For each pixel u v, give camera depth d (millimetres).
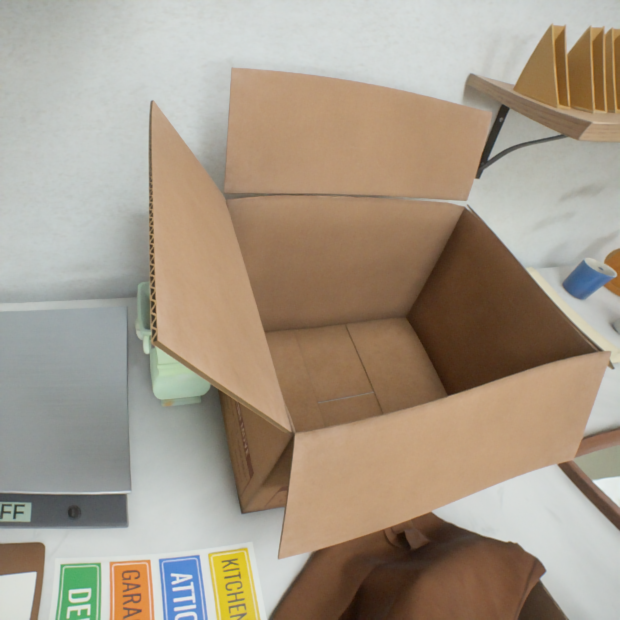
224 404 513
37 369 500
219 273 266
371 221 511
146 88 454
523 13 423
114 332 564
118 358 531
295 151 428
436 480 283
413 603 270
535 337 386
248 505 389
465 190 499
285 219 486
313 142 425
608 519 420
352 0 398
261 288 569
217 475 463
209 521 415
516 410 286
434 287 609
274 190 454
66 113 455
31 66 400
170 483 449
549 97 376
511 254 428
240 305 276
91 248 617
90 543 376
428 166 466
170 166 289
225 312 235
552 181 671
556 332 355
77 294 684
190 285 204
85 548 371
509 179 649
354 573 342
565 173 660
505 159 611
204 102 480
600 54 376
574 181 682
